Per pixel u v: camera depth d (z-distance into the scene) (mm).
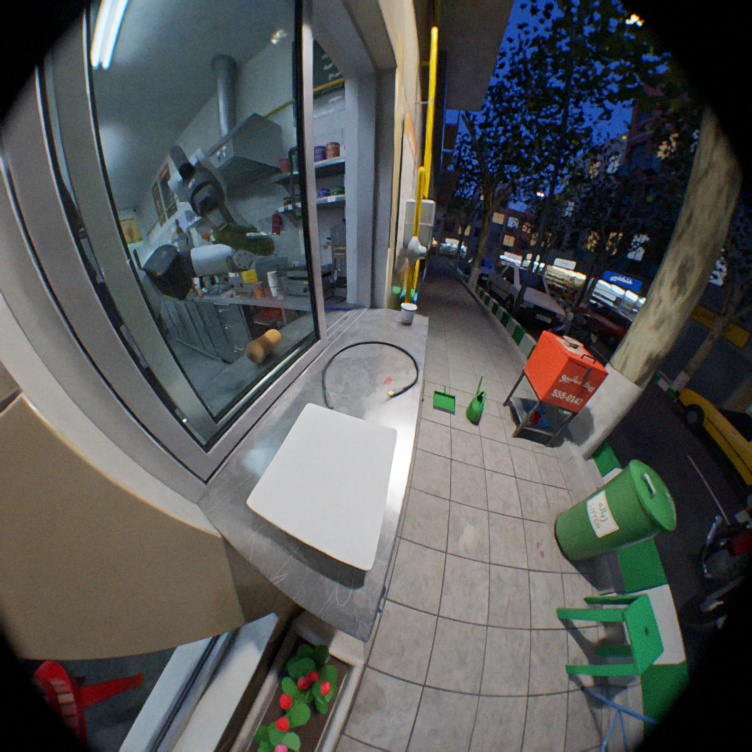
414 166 694
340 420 260
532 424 1246
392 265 733
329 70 535
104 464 56
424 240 741
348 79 296
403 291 1228
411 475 1151
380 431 246
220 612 142
